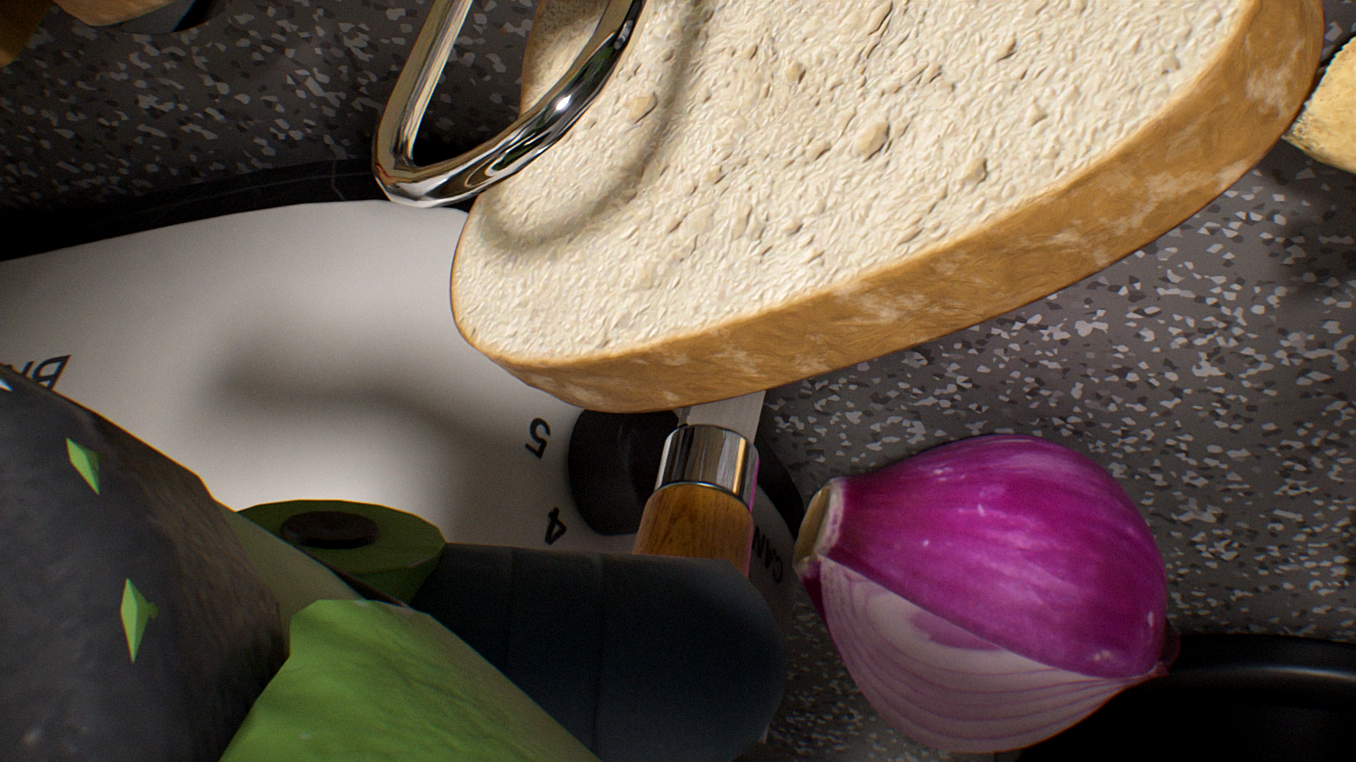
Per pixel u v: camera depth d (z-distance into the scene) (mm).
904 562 337
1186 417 362
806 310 165
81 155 370
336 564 101
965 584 331
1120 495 350
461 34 318
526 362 188
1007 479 343
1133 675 338
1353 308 326
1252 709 407
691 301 175
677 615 105
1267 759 398
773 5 192
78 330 335
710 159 186
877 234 163
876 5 181
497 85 326
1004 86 162
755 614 108
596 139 202
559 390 194
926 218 160
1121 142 149
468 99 331
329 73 333
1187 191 154
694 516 232
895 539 340
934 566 335
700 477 237
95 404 316
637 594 106
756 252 173
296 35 327
